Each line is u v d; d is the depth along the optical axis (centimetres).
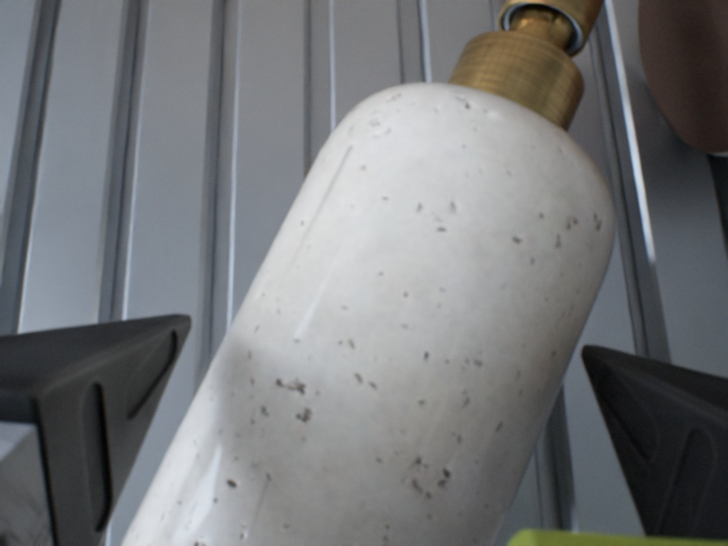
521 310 10.9
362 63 21.0
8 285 19.8
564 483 17.6
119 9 21.9
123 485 9.4
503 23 16.0
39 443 6.8
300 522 9.9
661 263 18.8
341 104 20.6
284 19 21.5
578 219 11.4
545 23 14.6
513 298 10.8
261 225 19.5
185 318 12.3
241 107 20.6
